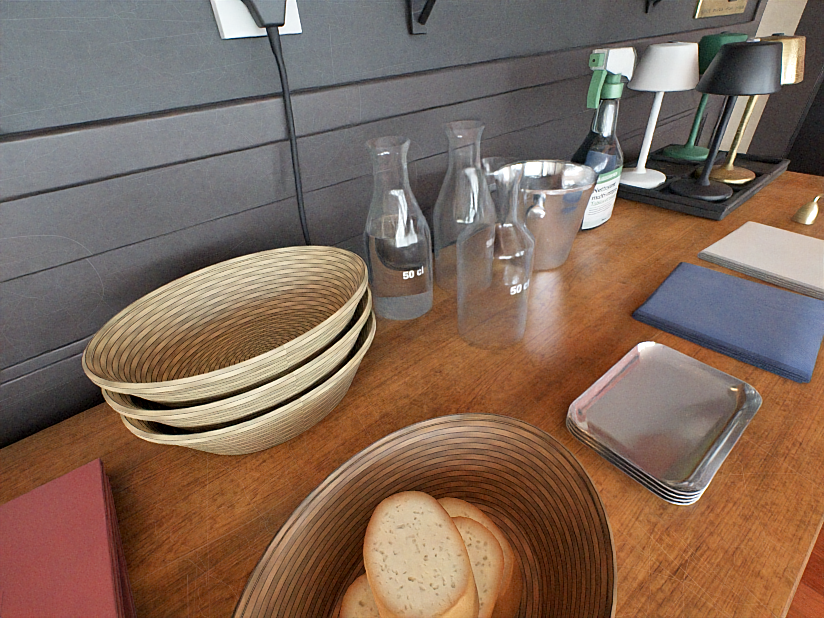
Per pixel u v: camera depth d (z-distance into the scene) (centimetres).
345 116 46.3
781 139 205.9
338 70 46.2
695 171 79.3
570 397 38.3
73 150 32.8
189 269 44.8
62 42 31.6
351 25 45.0
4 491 33.8
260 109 40.3
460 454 29.6
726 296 48.0
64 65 32.2
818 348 40.4
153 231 40.0
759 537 27.3
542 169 59.9
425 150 57.5
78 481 30.1
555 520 25.9
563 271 57.1
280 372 30.3
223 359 36.9
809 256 54.1
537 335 46.0
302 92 42.4
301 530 24.1
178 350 36.4
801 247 56.2
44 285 37.2
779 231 60.5
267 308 41.8
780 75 58.1
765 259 54.3
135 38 34.2
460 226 71.0
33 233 34.4
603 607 19.6
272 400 30.7
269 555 22.2
